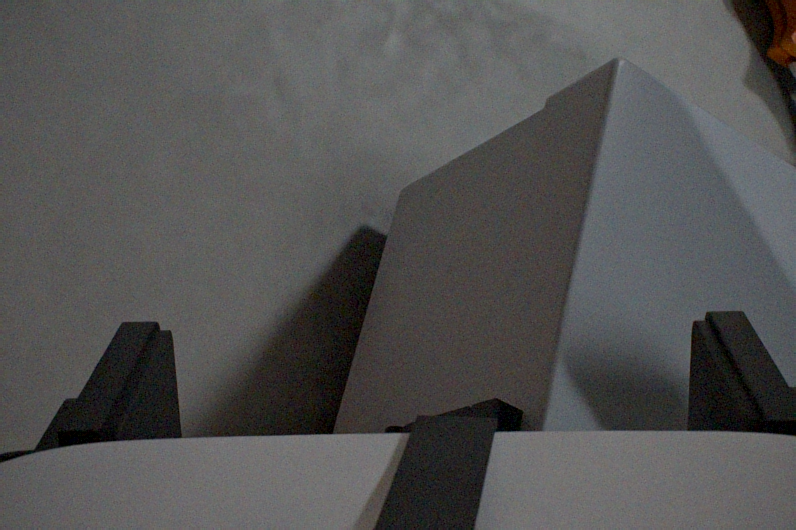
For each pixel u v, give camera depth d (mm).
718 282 308
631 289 292
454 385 309
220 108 373
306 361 367
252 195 371
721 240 312
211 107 372
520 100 434
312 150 386
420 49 417
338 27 402
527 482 125
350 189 389
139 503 124
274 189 376
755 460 129
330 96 394
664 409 288
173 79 368
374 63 406
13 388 322
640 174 303
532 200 313
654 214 302
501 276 313
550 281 290
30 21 350
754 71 500
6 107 340
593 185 295
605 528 117
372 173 395
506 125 428
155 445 136
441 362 319
